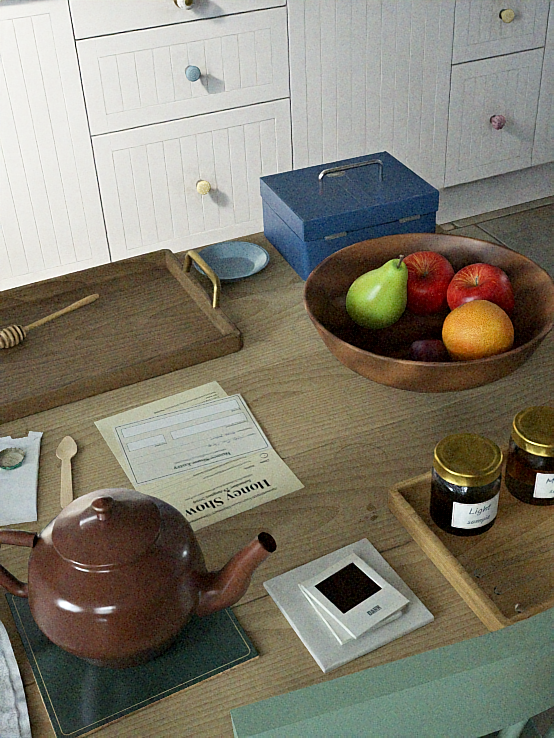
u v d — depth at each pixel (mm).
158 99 2386
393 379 989
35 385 1104
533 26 2736
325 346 1155
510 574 841
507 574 841
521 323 1097
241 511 927
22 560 887
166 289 1270
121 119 2372
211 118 2471
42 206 2405
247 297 1256
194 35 2339
